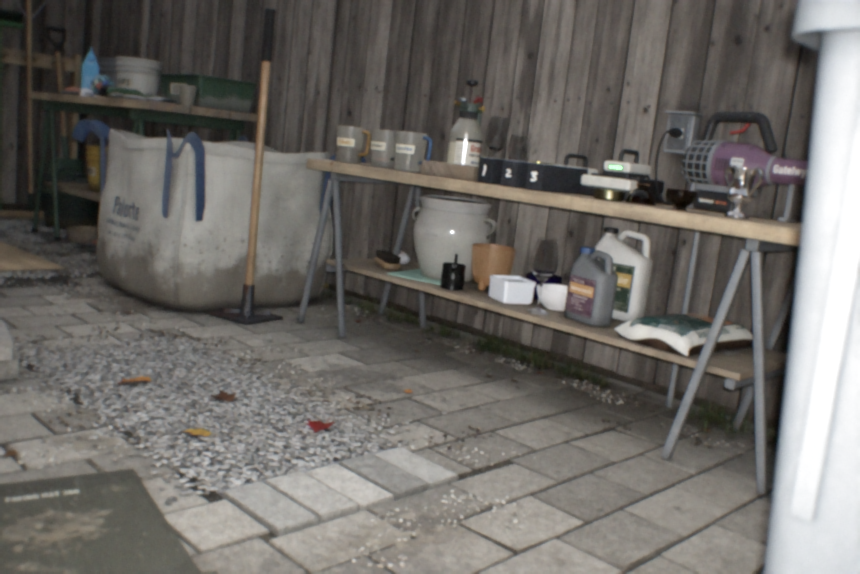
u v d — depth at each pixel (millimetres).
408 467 1860
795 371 826
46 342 2529
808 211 807
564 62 2860
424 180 2679
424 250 2873
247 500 1598
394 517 1615
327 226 3552
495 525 1635
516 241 3041
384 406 2302
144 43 5020
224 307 3268
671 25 2569
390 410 2274
